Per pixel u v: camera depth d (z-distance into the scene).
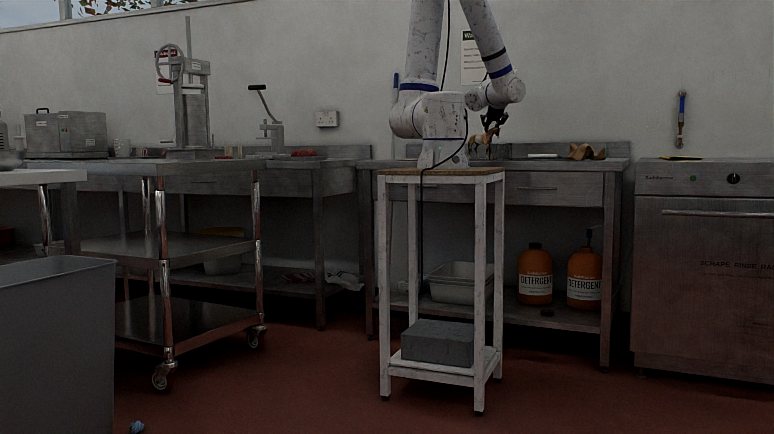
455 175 2.086
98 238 2.855
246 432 2.044
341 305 3.656
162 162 2.285
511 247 3.271
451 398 2.297
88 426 1.835
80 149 4.067
